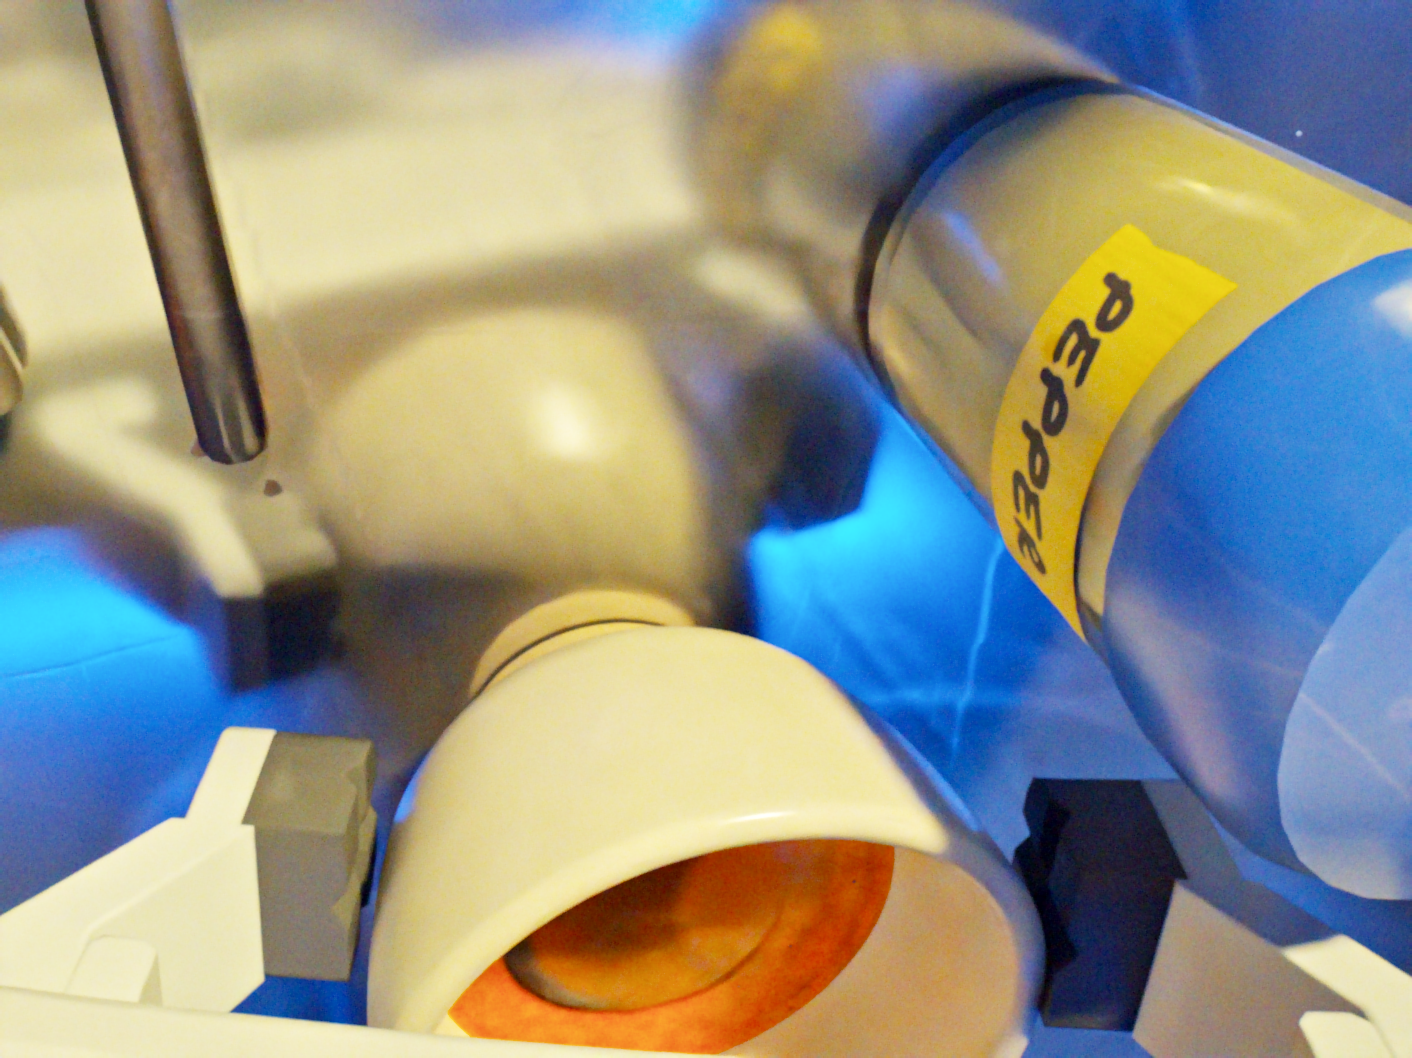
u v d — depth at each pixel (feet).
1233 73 0.473
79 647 0.503
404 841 0.444
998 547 0.544
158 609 0.501
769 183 0.466
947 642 0.560
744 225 0.472
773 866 0.473
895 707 0.571
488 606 0.521
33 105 0.422
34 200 0.434
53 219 0.438
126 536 0.487
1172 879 0.395
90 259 0.445
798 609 0.542
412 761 0.546
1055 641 0.569
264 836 0.429
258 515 0.491
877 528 0.532
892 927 0.483
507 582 0.518
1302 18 0.468
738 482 0.514
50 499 0.478
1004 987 0.428
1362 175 0.498
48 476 0.474
